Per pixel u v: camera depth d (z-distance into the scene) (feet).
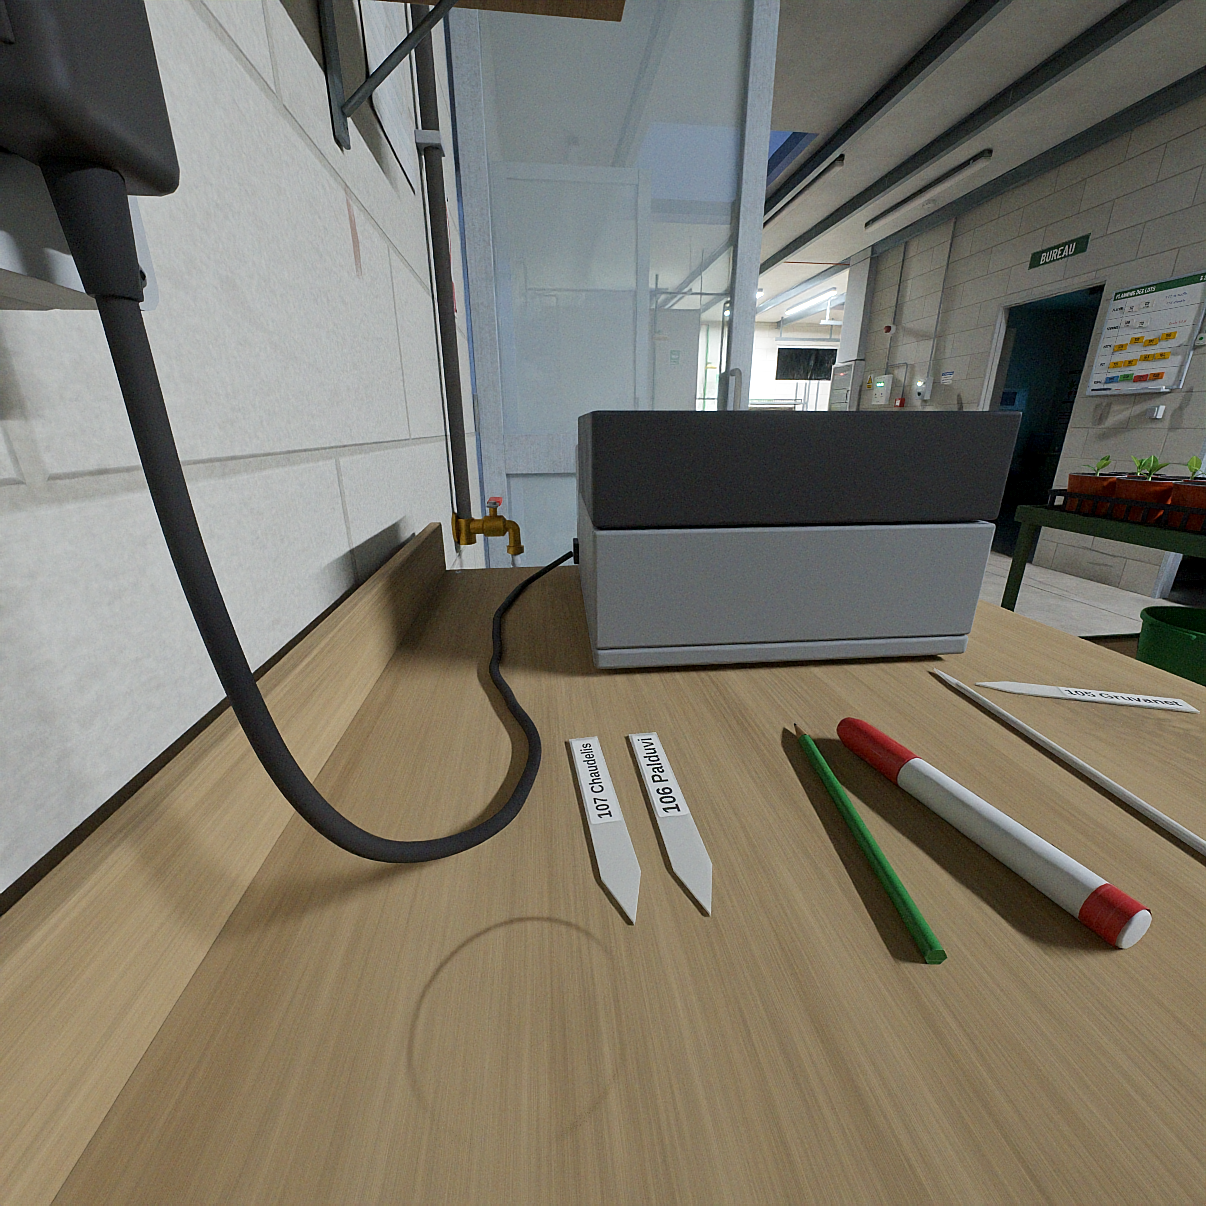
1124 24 8.351
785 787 0.853
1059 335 23.102
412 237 2.283
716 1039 0.502
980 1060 0.484
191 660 0.743
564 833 0.757
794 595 1.198
